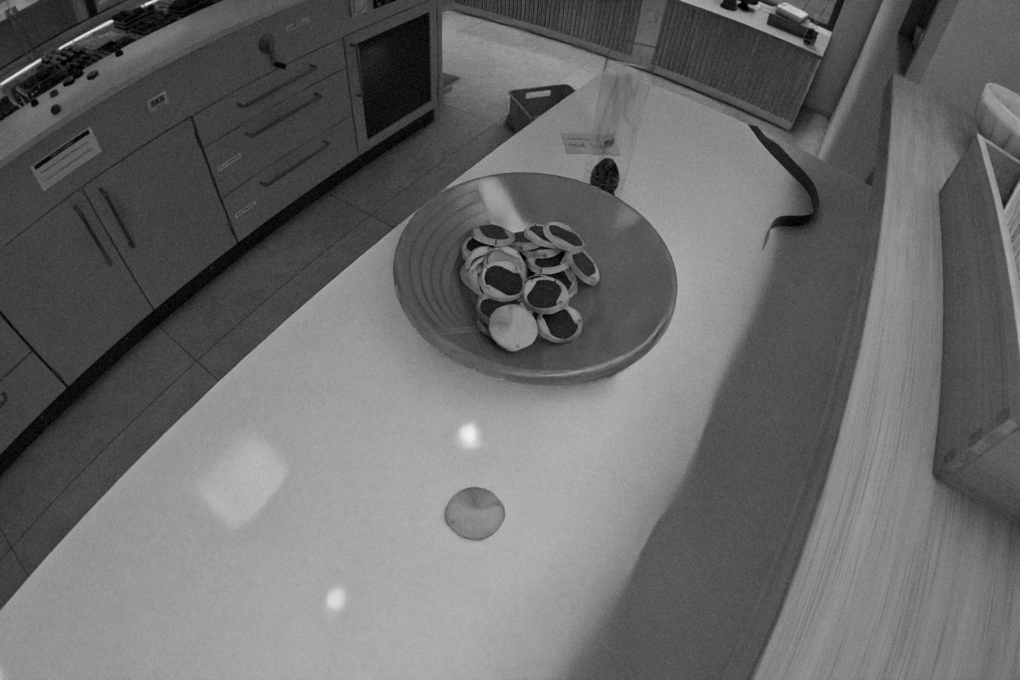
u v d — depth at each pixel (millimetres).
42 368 1345
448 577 497
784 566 241
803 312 731
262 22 1453
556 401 622
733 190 894
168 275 1656
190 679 412
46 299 1271
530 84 2897
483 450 581
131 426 1525
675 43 2895
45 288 1254
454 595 487
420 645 457
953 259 349
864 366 300
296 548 502
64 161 1138
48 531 1283
